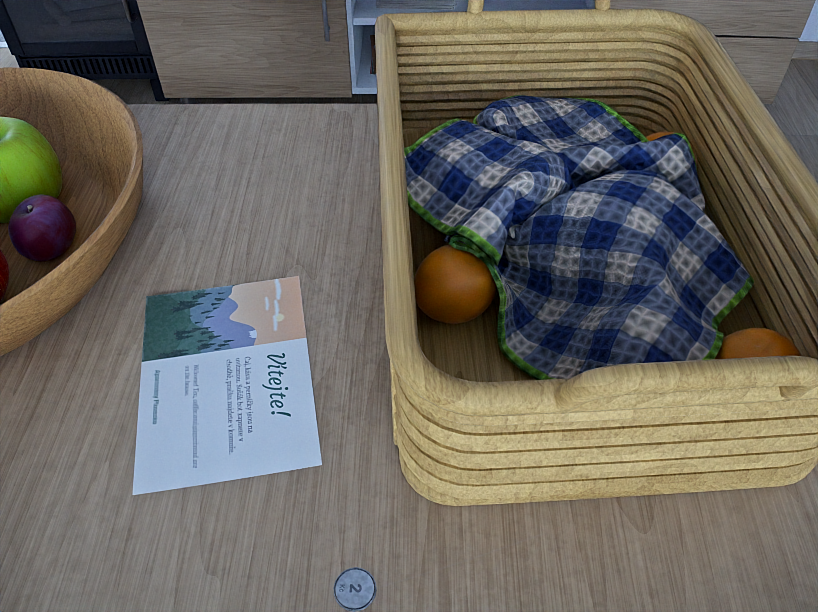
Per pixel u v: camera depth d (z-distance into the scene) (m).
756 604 0.333
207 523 0.365
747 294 0.448
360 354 0.438
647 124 0.577
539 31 0.520
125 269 0.489
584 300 0.429
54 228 0.462
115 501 0.373
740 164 0.448
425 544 0.357
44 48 1.828
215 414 0.409
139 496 0.375
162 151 0.581
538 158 0.433
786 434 0.331
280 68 1.729
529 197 0.419
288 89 1.775
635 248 0.405
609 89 0.563
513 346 0.423
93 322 0.457
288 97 1.977
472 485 0.352
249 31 1.655
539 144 0.448
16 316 0.388
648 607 0.334
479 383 0.294
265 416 0.408
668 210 0.429
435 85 0.552
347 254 0.497
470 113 0.574
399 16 0.508
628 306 0.385
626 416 0.303
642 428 0.315
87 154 0.549
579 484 0.354
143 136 0.595
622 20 0.513
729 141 0.462
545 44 0.529
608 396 0.262
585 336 0.402
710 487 0.367
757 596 0.336
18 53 1.840
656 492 0.367
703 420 0.311
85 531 0.362
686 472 0.350
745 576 0.343
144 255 0.499
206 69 1.735
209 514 0.368
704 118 0.495
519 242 0.445
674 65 0.530
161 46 1.688
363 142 0.585
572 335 0.413
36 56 1.873
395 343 0.308
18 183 0.479
